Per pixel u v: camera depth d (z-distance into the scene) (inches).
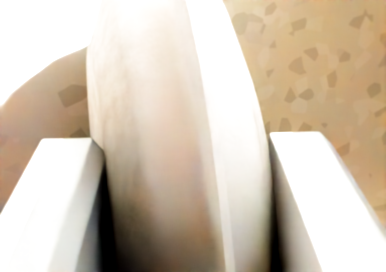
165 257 3.54
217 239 3.35
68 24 6.13
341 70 6.84
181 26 3.72
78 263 3.02
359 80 6.92
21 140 6.51
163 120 3.61
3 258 2.83
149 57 3.76
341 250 2.83
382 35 6.76
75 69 6.32
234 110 3.67
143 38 3.84
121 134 3.83
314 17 6.54
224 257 3.26
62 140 4.19
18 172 6.64
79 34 6.19
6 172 6.62
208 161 3.39
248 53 6.57
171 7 3.87
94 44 4.48
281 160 3.79
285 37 6.57
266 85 6.75
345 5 6.55
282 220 3.79
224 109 3.64
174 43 3.75
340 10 6.56
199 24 3.50
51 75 6.30
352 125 7.13
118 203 3.85
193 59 3.51
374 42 6.77
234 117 3.66
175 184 3.53
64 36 6.17
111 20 4.19
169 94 3.64
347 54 6.77
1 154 6.53
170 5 3.89
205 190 3.47
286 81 6.77
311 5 6.49
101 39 4.32
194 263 3.51
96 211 3.68
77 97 6.43
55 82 6.33
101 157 4.11
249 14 6.41
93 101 4.83
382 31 6.74
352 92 6.96
